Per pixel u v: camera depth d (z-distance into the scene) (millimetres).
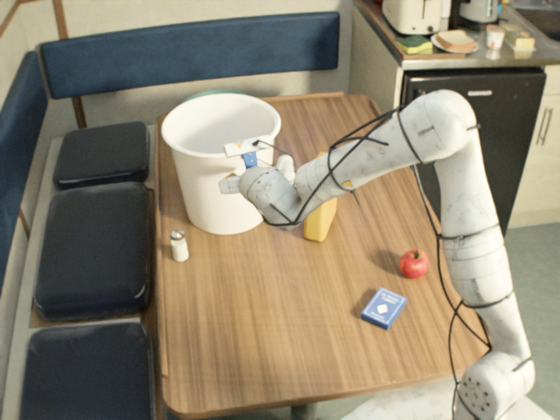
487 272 851
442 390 1245
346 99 2025
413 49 1908
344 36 2435
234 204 1464
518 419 1179
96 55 2257
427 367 1226
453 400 1006
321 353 1262
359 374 1220
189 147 1570
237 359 1254
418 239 1512
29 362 1569
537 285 2374
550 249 2529
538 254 2508
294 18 2293
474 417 933
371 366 1234
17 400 1552
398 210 1596
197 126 1558
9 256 1673
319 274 1430
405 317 1328
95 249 1896
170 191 1670
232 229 1524
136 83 2373
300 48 2386
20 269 1911
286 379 1215
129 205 2056
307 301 1369
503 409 896
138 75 2351
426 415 1201
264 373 1227
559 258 2486
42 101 2222
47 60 2229
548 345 2145
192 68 2372
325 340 1287
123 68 2318
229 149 1187
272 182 1003
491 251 848
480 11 2052
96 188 2132
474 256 849
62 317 1727
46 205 2177
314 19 2307
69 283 1788
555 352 2118
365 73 2317
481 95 2005
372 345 1274
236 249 1497
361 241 1511
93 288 1773
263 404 1176
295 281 1415
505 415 971
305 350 1269
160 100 2505
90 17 2198
